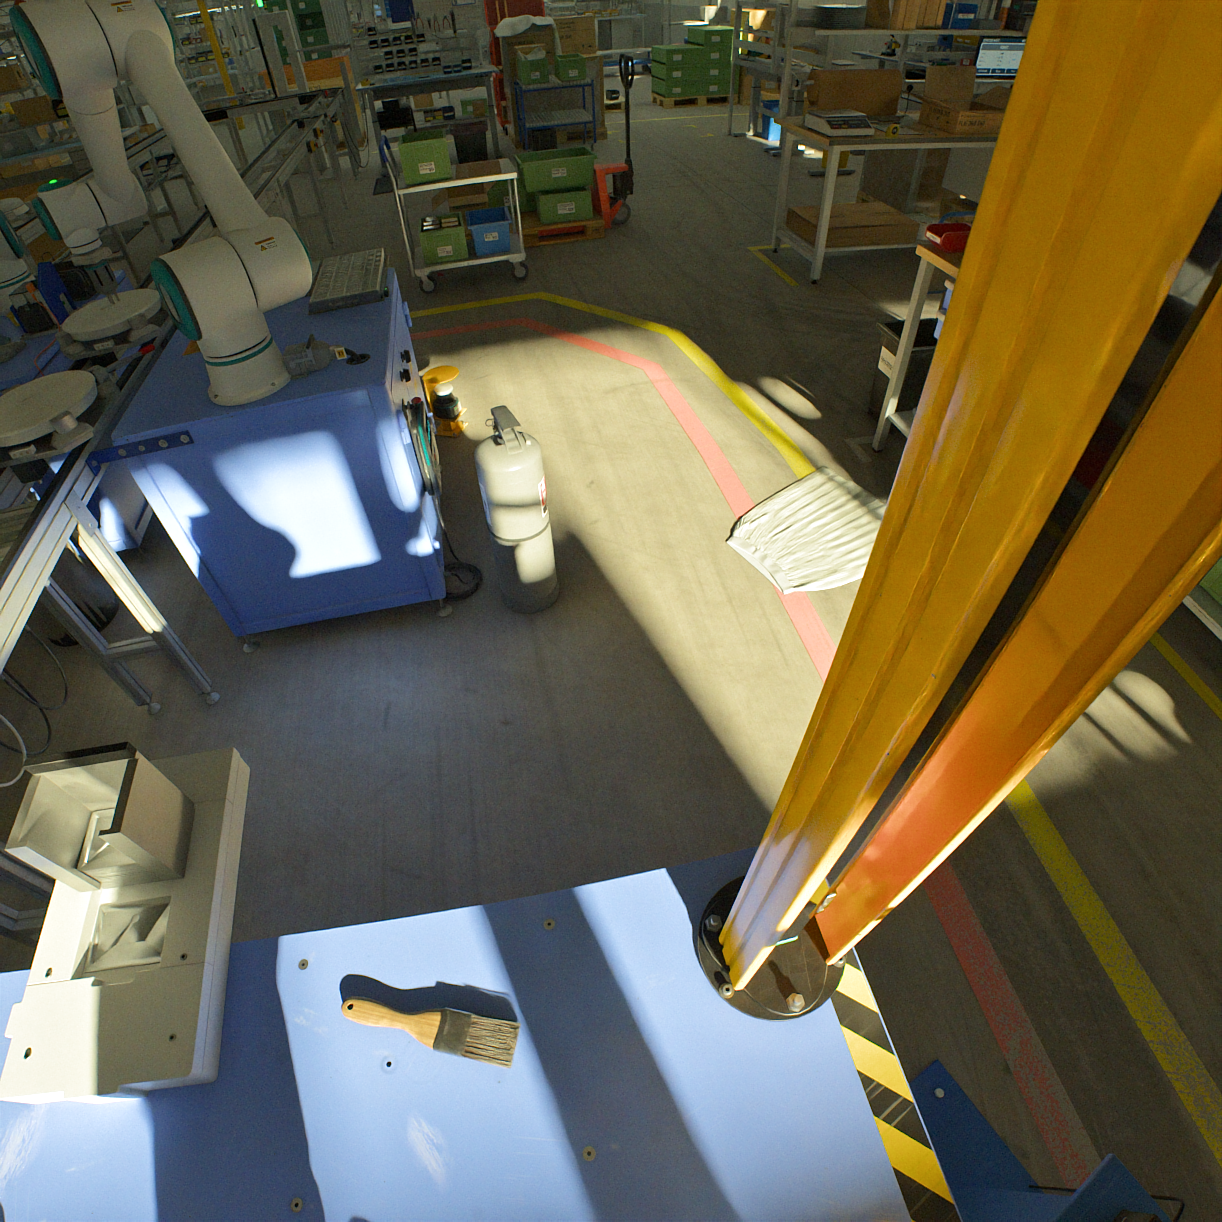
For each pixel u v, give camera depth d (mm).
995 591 218
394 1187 619
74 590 2214
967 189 4040
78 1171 626
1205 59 109
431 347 3743
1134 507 270
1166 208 125
